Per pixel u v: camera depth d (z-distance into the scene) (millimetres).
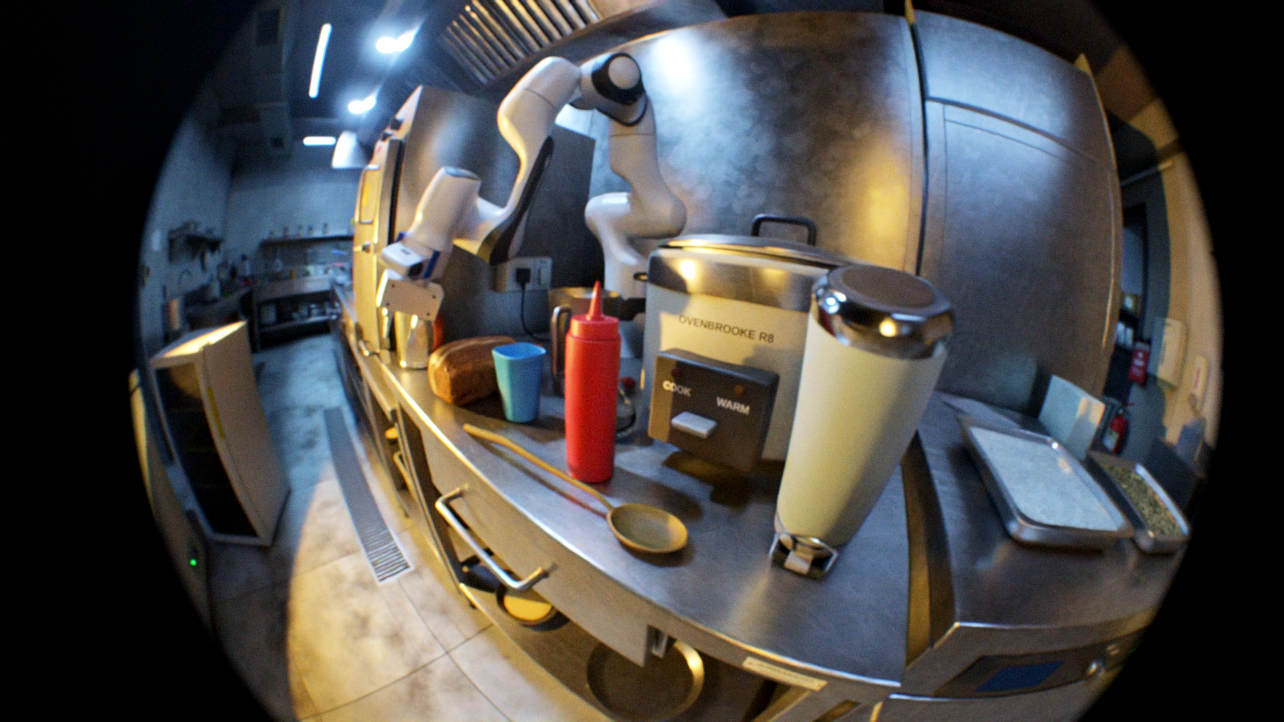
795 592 215
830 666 143
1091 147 268
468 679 499
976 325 632
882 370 132
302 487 845
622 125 602
